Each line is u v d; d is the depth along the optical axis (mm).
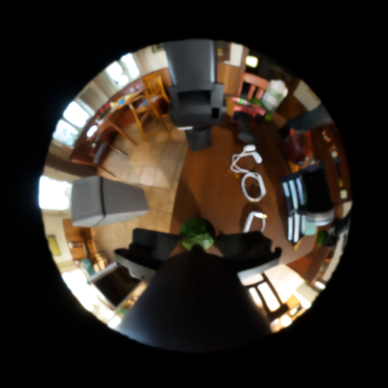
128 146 1104
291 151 115
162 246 77
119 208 495
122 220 672
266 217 155
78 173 586
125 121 1058
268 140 174
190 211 169
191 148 172
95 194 300
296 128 90
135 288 503
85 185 241
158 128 1085
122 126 1211
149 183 978
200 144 158
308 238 120
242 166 171
